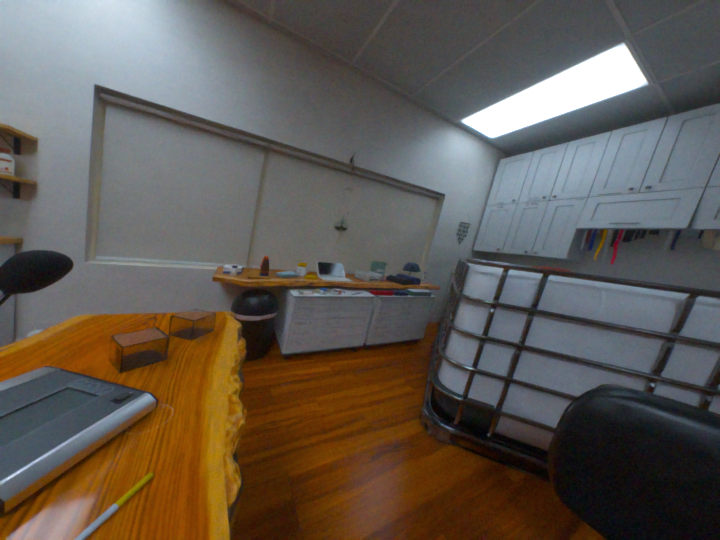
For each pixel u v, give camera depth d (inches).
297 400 50.58
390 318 79.37
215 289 70.81
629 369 34.06
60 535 9.05
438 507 32.92
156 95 55.42
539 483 38.58
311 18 58.77
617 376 35.41
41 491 10.35
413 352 81.95
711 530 13.71
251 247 78.08
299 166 76.74
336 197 84.97
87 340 22.61
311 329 66.70
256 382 54.78
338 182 84.01
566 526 32.63
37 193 50.56
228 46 59.29
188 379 18.93
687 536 14.19
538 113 83.51
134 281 61.55
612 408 17.46
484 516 32.53
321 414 47.46
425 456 40.86
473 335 41.18
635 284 33.15
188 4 54.36
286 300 68.27
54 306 55.78
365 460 38.62
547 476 40.07
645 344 34.09
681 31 50.59
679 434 15.45
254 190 72.36
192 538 9.46
